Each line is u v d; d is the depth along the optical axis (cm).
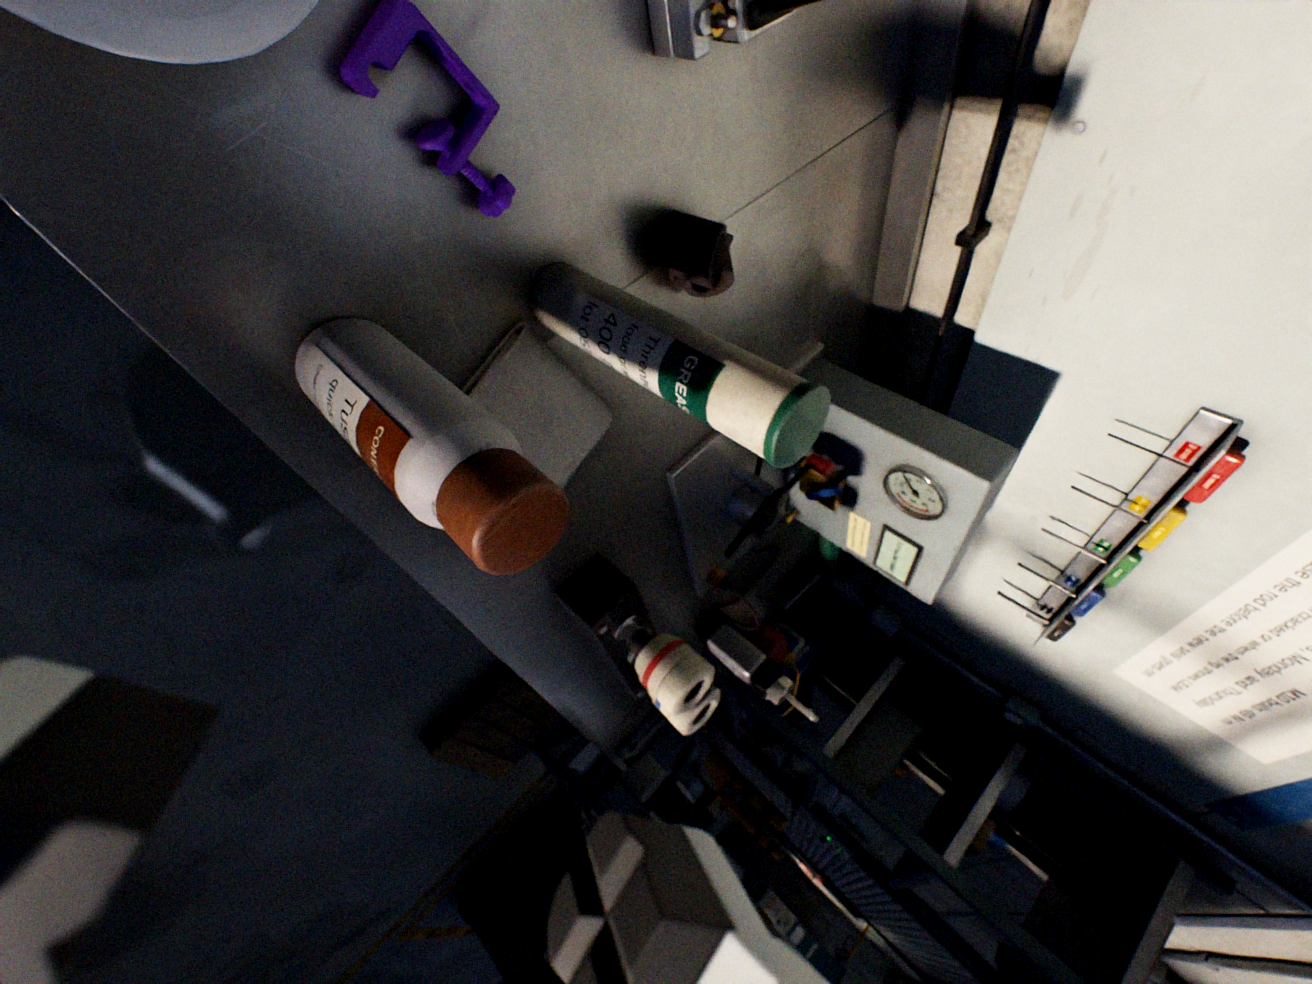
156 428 106.0
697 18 36.8
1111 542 82.7
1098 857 155.0
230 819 168.6
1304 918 109.6
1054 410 76.6
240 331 31.7
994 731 139.7
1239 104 47.0
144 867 155.7
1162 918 112.9
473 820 280.0
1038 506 89.1
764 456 32.8
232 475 119.6
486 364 43.9
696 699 63.3
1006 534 98.1
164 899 166.6
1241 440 62.8
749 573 111.1
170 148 26.1
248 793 168.3
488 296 41.2
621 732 106.7
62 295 88.6
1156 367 64.2
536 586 63.8
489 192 35.8
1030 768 150.2
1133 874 130.3
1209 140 49.6
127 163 25.4
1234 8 44.0
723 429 34.4
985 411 84.8
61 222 25.0
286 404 35.4
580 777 309.3
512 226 39.8
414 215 34.9
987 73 59.7
